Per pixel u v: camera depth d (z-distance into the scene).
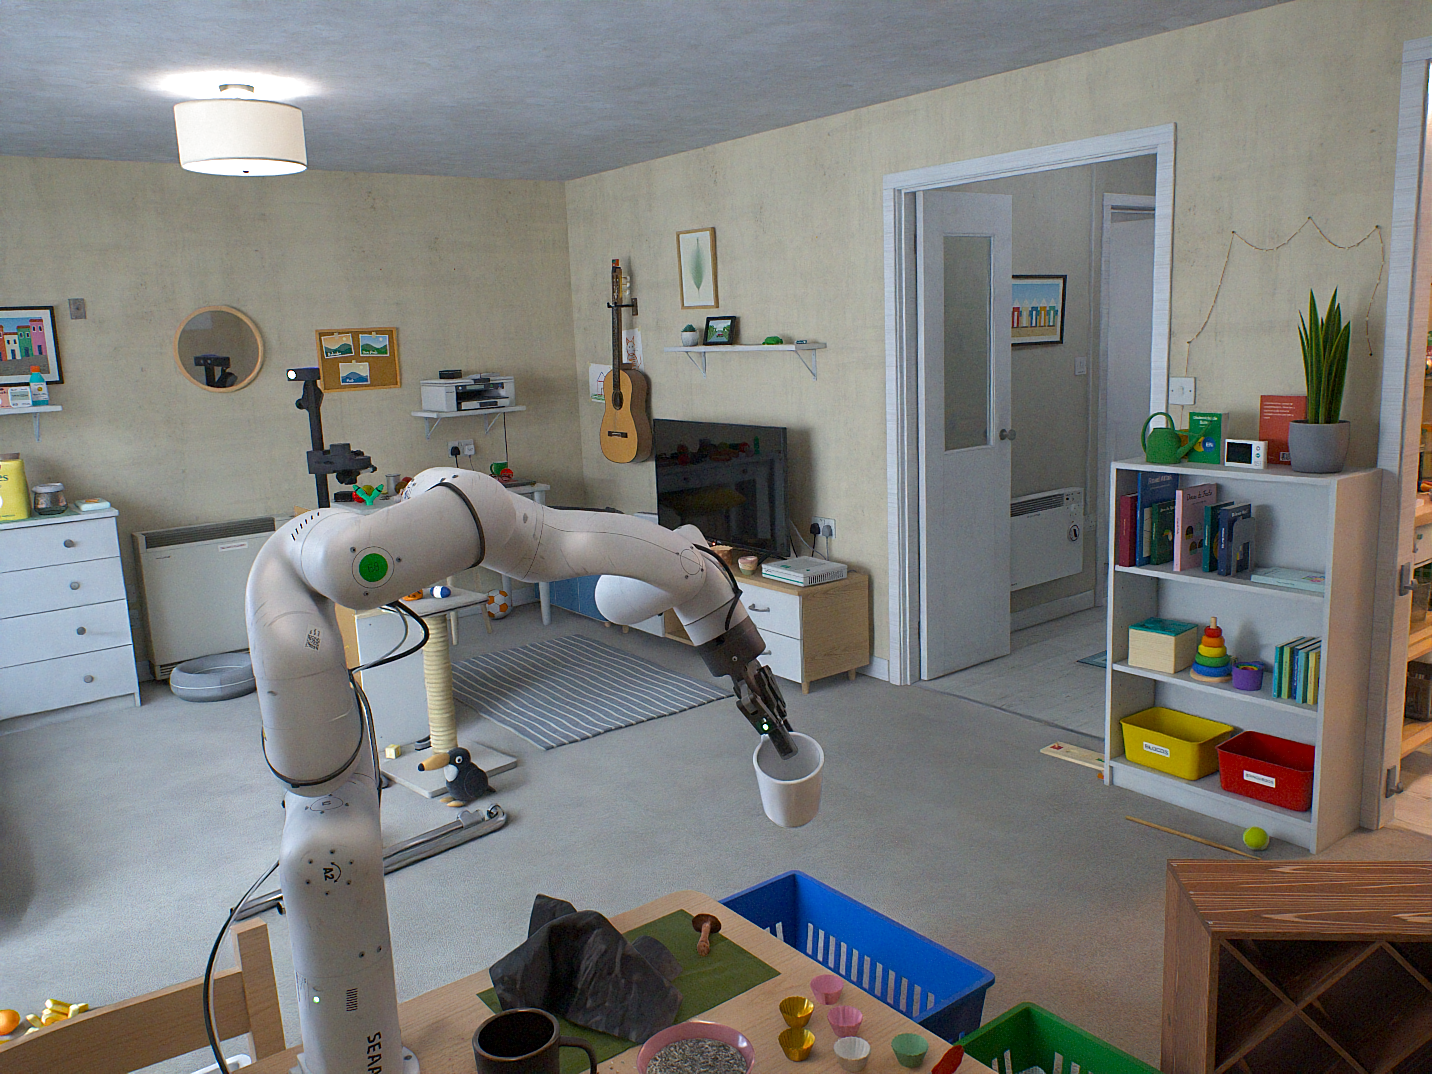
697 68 3.655
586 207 6.146
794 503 5.125
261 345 5.384
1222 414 3.303
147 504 5.191
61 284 4.882
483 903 3.075
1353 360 3.150
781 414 5.109
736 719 4.420
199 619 5.230
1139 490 3.446
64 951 2.921
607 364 6.203
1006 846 3.274
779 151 4.873
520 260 6.178
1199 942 1.892
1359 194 3.078
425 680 3.941
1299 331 3.116
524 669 5.176
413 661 4.273
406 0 2.783
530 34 3.150
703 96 4.107
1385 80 2.988
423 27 3.032
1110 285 6.529
